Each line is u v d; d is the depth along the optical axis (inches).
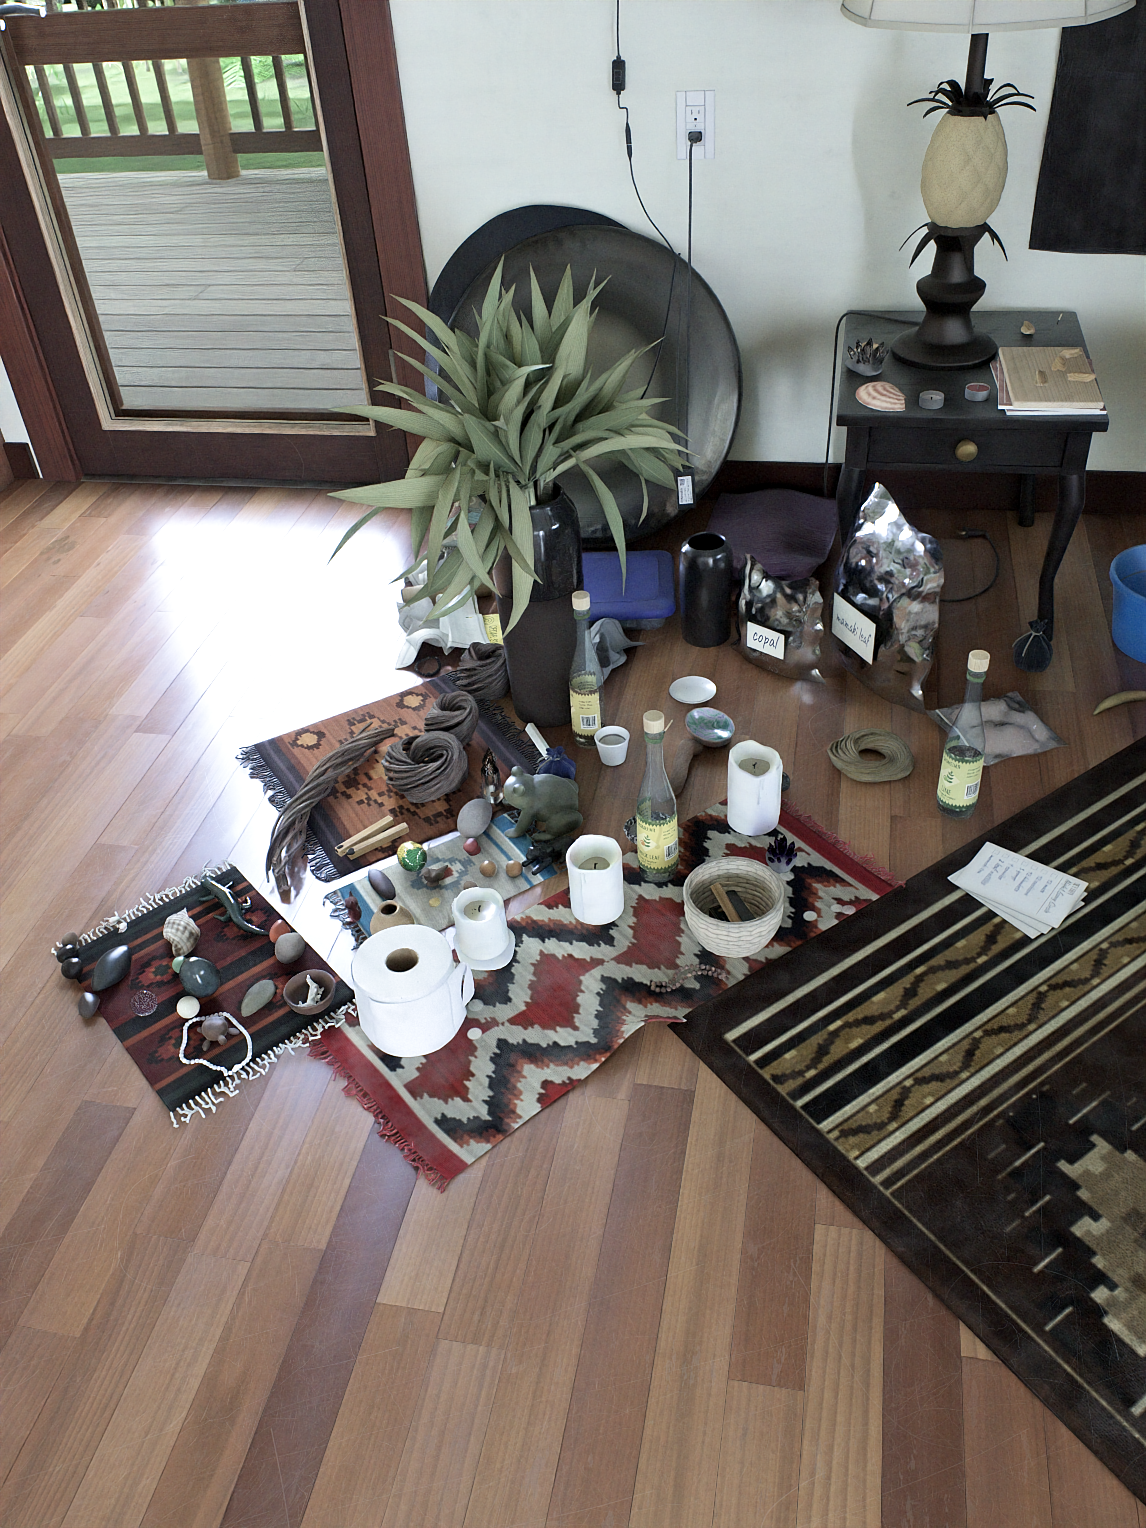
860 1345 50.14
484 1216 55.71
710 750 80.73
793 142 89.68
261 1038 64.27
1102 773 75.86
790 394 101.04
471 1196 56.53
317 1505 46.74
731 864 68.16
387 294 101.71
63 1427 49.58
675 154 91.71
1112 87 83.36
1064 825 72.50
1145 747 77.52
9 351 111.73
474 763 81.01
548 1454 47.64
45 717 88.51
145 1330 52.54
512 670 81.90
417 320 102.57
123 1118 61.10
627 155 92.39
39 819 79.61
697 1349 50.44
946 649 87.93
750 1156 57.24
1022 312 92.00
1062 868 69.78
